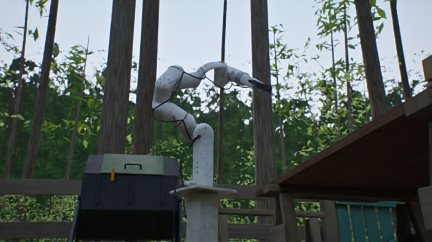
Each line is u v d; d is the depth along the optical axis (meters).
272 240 2.150
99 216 2.576
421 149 1.466
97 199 2.565
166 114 1.960
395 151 1.497
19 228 3.193
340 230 3.514
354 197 2.231
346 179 1.981
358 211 3.595
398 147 1.448
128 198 2.603
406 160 1.614
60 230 3.229
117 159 2.778
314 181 2.045
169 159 2.871
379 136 1.332
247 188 3.570
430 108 0.994
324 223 3.503
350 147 1.458
